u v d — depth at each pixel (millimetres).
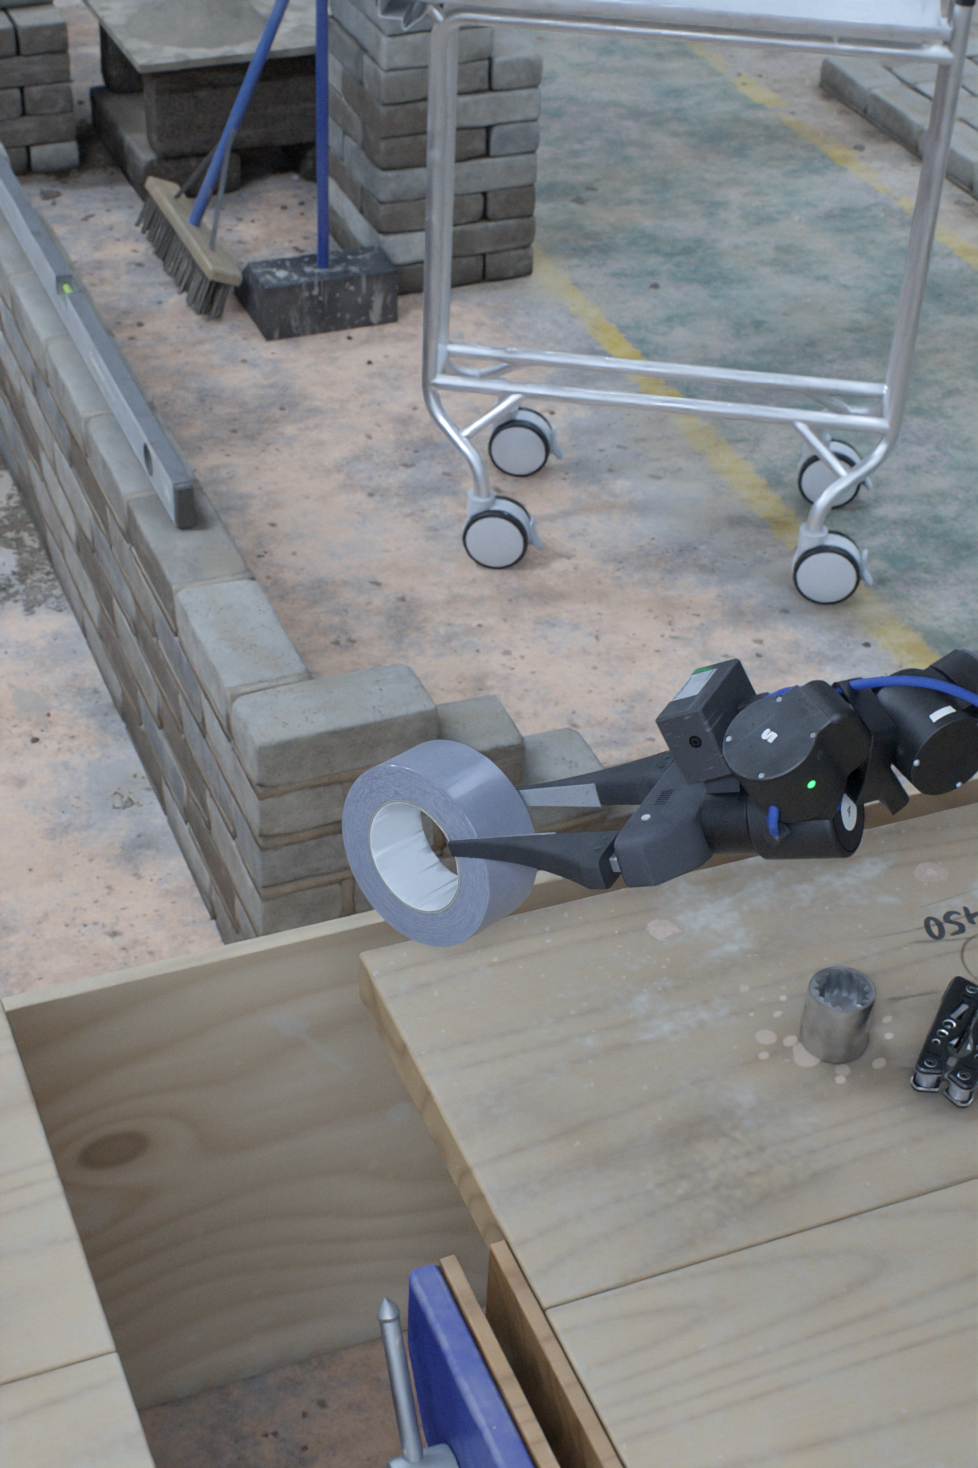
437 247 3361
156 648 2851
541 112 5115
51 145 4712
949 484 3822
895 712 1292
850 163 4935
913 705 1287
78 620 3385
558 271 4445
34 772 3103
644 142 4993
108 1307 2154
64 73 4635
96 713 3217
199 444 3847
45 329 3206
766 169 4893
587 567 3573
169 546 2753
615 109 5145
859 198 4783
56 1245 1383
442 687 3297
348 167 4332
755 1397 1310
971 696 1264
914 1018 1570
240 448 3841
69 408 3088
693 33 3109
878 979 1601
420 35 4033
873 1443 1287
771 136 5045
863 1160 1461
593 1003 1571
